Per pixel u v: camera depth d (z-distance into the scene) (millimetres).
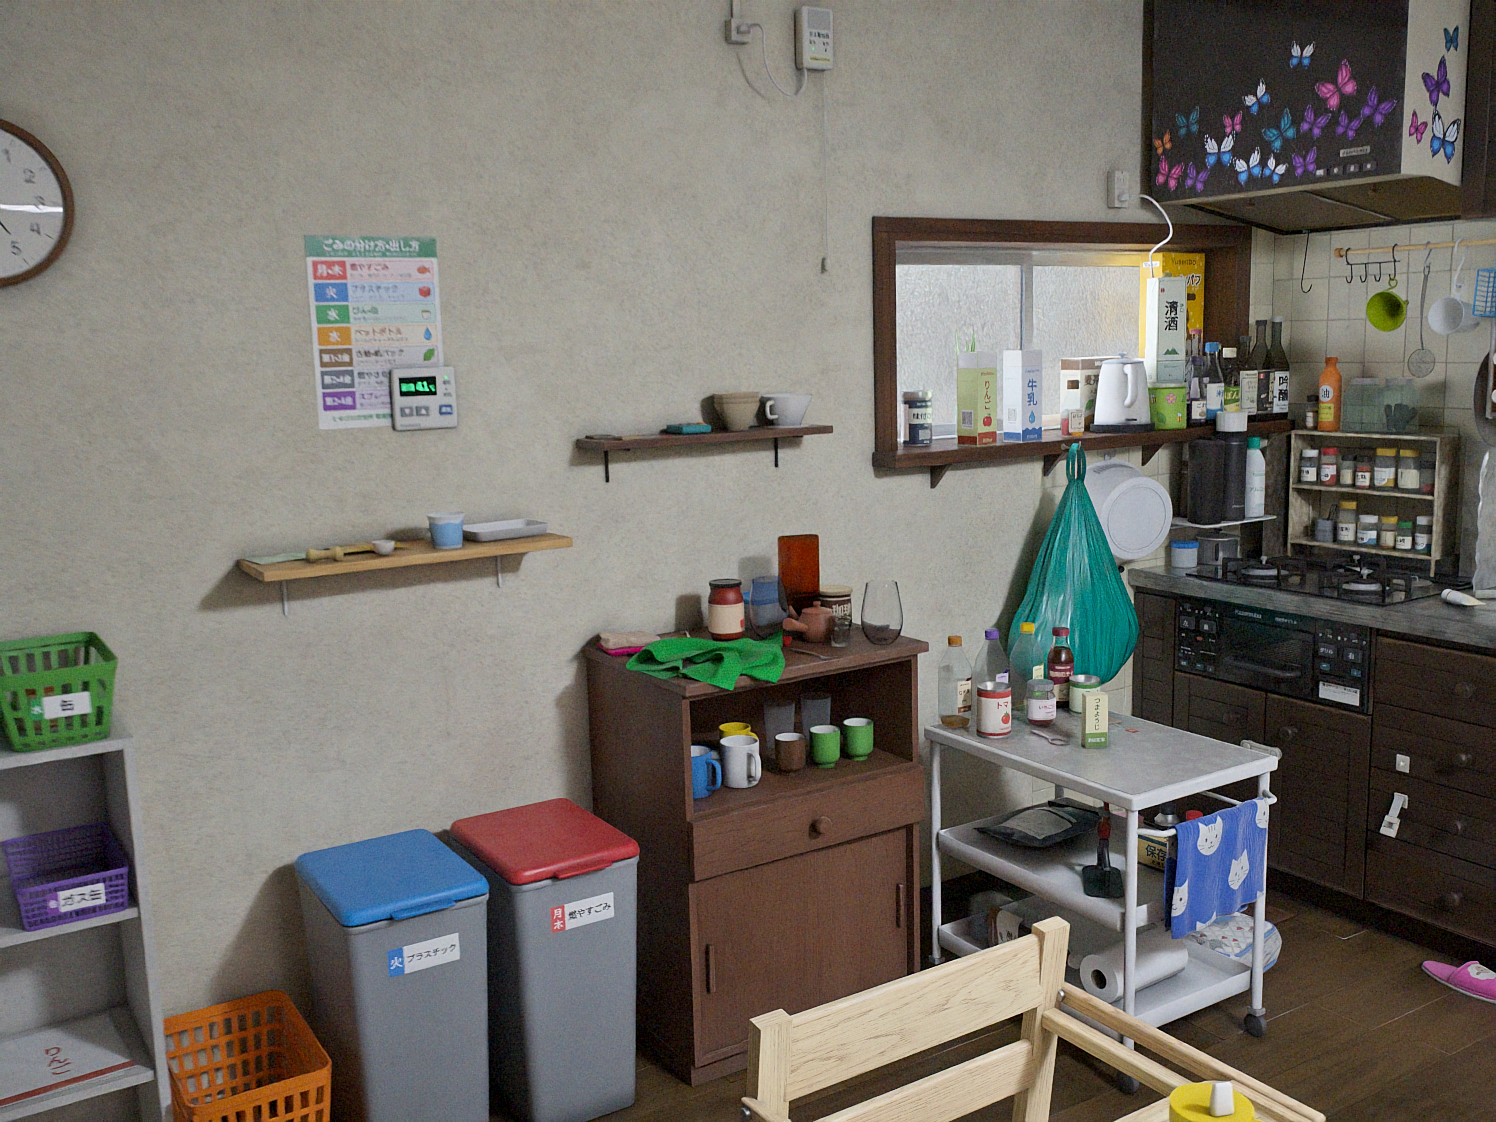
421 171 2693
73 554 2445
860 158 3241
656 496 3059
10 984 2463
